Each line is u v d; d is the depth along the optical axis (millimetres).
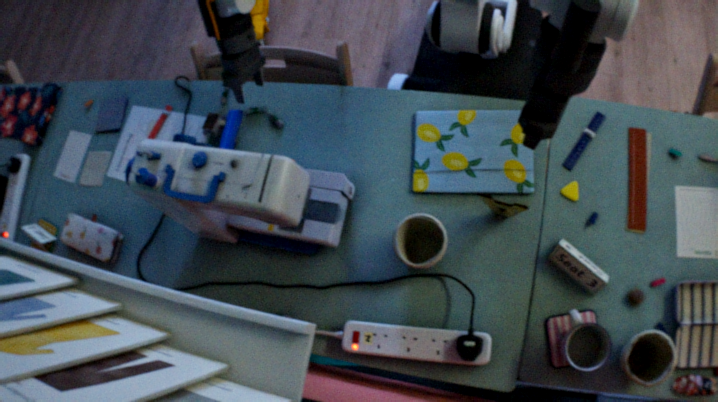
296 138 1160
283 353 502
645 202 923
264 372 502
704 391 790
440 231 965
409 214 1047
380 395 886
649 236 908
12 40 2798
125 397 360
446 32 1264
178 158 875
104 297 576
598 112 993
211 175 850
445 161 1044
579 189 970
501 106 1055
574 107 1013
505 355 928
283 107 1190
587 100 1009
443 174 1040
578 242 945
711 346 807
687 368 816
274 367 501
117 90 1358
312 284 1062
